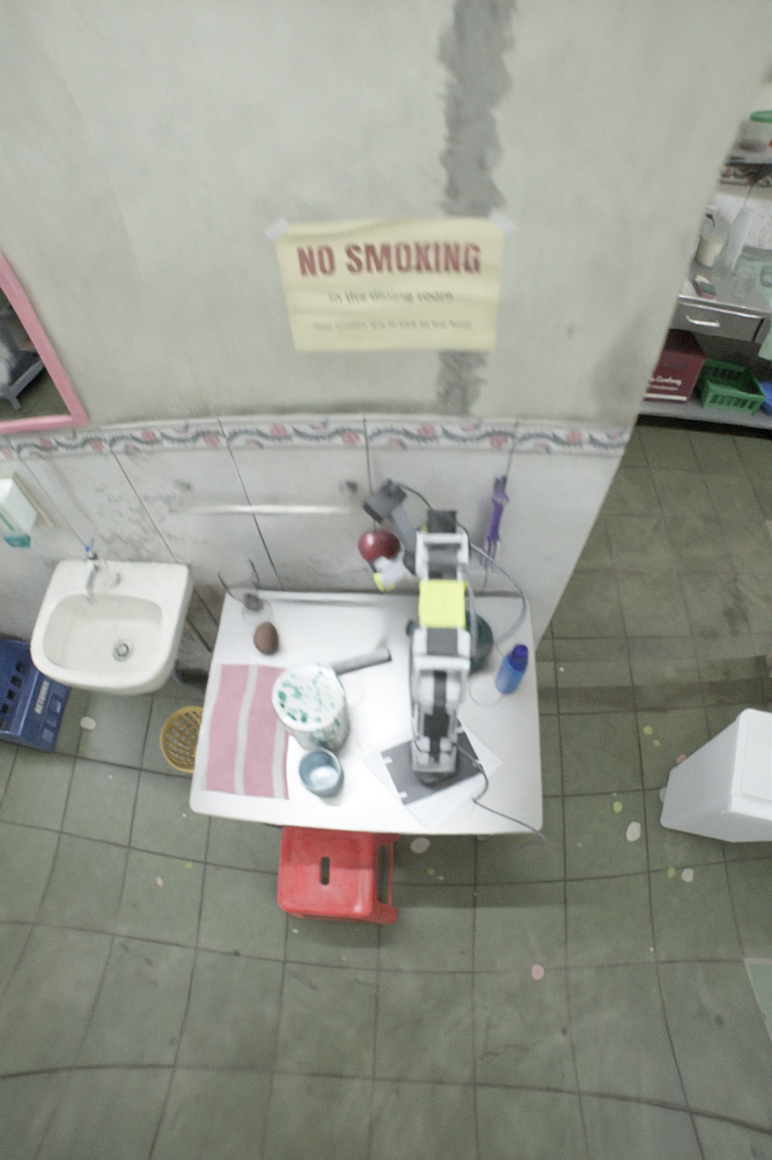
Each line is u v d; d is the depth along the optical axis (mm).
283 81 455
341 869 1224
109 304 688
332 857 1242
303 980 1379
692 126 470
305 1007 1334
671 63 431
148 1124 1208
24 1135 1221
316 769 1083
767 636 2010
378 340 760
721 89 445
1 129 492
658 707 1875
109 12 421
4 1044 1299
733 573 2189
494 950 1431
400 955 1429
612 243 603
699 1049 1264
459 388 831
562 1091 1222
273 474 1016
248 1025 1303
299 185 559
